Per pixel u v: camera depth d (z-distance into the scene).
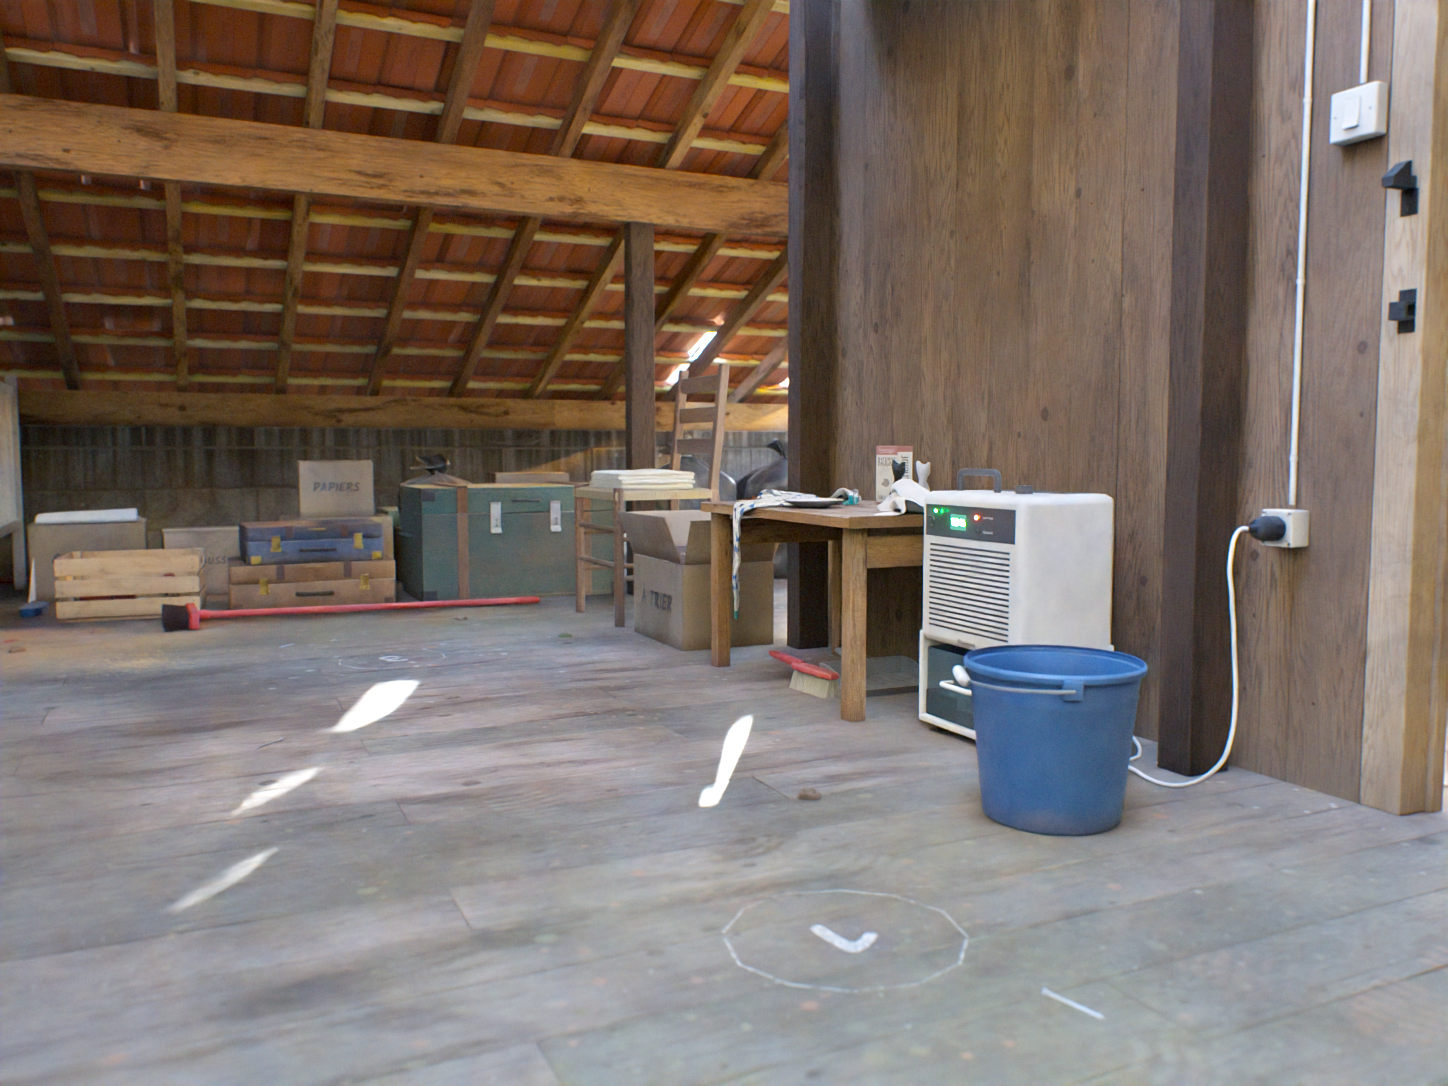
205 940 1.344
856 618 2.404
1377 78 1.788
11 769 2.065
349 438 5.781
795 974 1.256
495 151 4.176
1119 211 2.289
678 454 4.166
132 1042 1.111
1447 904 1.447
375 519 4.837
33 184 3.984
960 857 1.617
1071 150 2.406
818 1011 1.172
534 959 1.292
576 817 1.794
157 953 1.309
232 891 1.492
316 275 4.994
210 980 1.242
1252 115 1.998
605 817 1.794
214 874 1.554
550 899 1.465
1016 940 1.342
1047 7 2.458
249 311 5.200
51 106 3.569
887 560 2.440
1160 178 2.193
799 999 1.198
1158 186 2.198
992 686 1.703
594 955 1.303
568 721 2.431
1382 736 1.817
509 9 3.703
